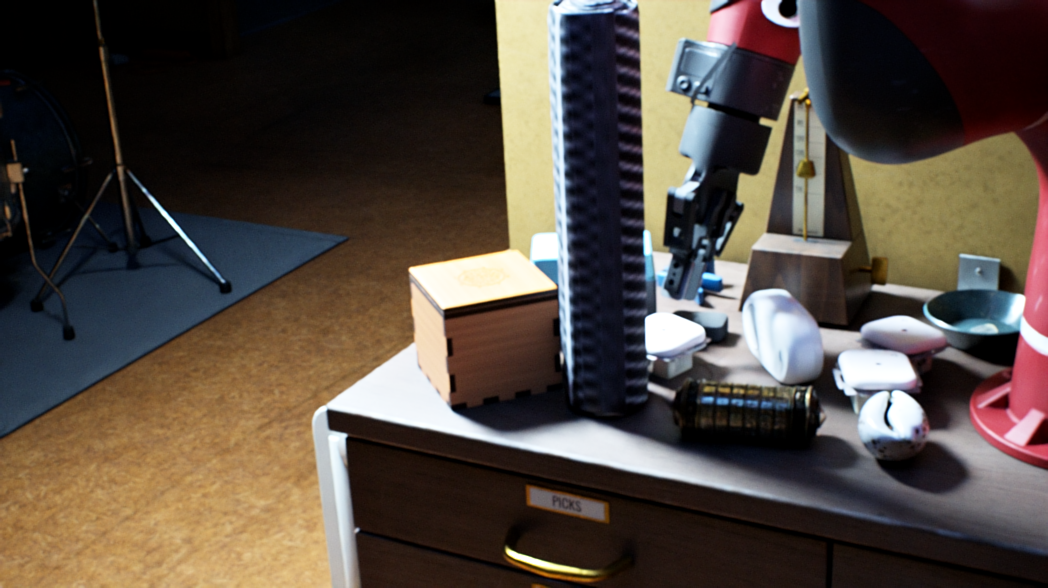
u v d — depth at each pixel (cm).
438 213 441.1
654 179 171.0
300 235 428.2
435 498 140.5
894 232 159.9
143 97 582.3
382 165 486.1
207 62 629.3
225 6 628.0
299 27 681.3
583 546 134.4
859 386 132.1
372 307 379.4
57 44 640.0
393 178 473.2
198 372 349.3
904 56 110.0
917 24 109.6
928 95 111.1
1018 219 153.1
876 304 156.7
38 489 302.1
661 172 170.2
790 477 125.1
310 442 315.0
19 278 409.1
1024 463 125.2
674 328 144.0
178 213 451.4
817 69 113.7
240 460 309.3
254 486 299.2
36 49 630.2
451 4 709.4
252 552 276.7
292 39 659.7
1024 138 125.2
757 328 143.5
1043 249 124.1
